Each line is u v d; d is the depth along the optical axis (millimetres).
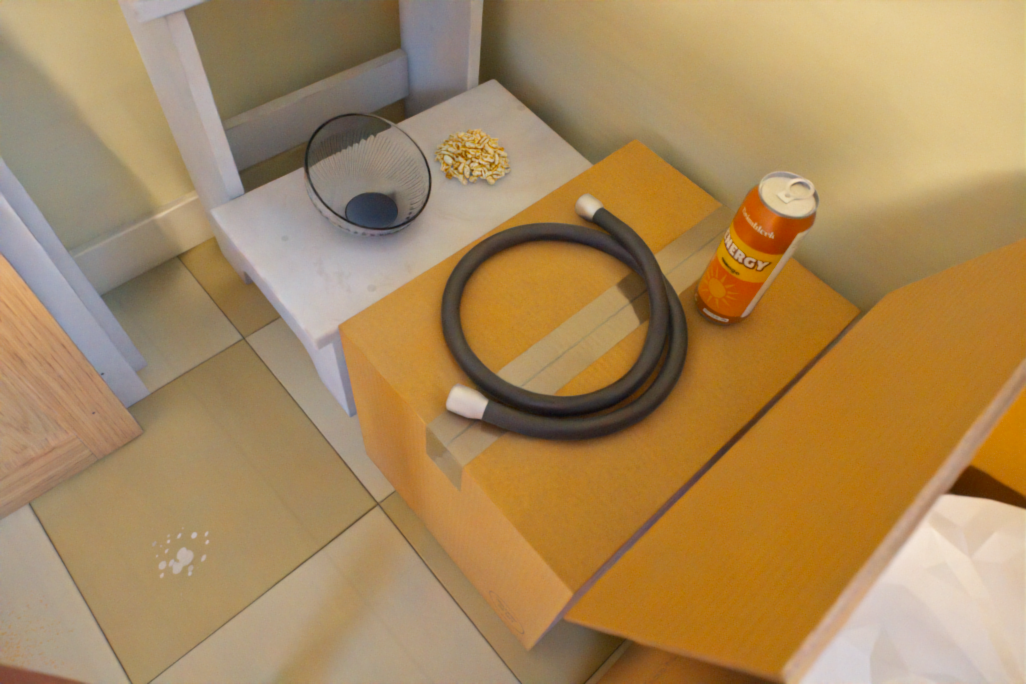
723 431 594
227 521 812
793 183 546
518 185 804
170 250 984
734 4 646
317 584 784
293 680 731
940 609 426
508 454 564
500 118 862
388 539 818
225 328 950
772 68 652
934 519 460
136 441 854
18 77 707
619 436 582
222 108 900
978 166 560
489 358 611
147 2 532
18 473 768
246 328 953
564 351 621
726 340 645
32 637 731
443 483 636
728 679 279
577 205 697
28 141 756
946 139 568
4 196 675
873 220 658
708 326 652
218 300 973
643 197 735
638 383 594
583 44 820
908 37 547
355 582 789
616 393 584
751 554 294
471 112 863
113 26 735
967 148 559
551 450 569
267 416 887
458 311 619
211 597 767
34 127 750
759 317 663
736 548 308
